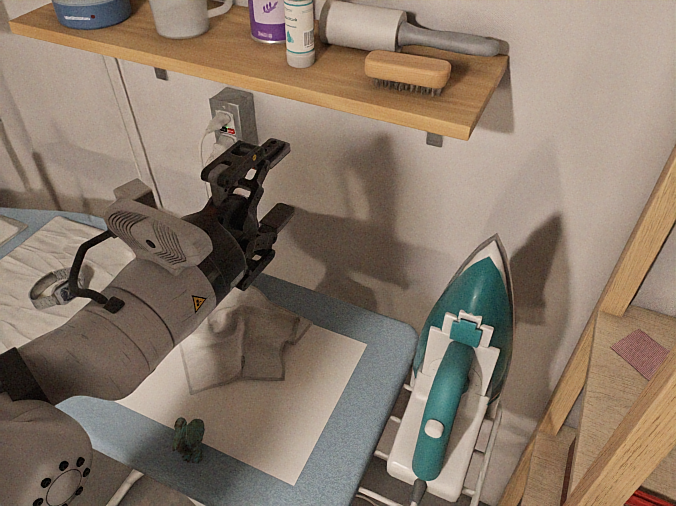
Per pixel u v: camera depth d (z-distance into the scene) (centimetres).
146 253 42.1
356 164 92.0
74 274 44.1
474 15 69.0
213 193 46.7
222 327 74.8
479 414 62.6
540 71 69.9
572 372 96.5
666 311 84.8
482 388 59.4
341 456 64.1
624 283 80.4
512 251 89.9
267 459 63.8
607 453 54.4
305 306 80.5
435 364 60.1
